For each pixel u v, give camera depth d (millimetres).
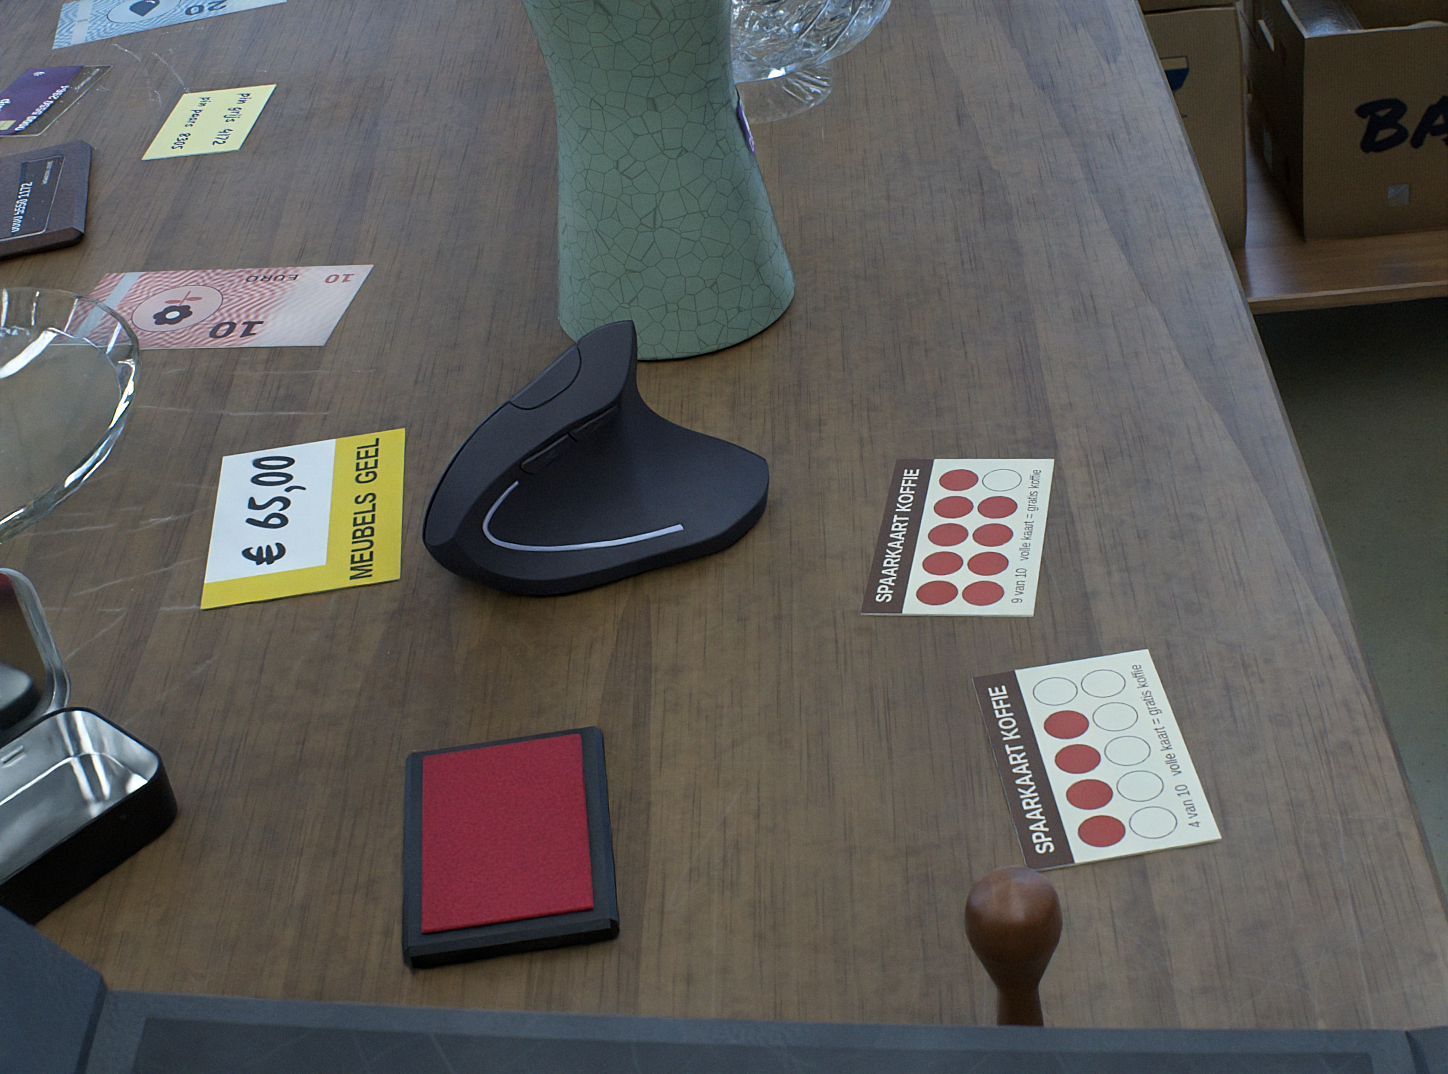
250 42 1261
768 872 678
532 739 728
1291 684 718
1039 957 569
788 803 702
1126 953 634
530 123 1124
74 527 876
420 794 712
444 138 1122
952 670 744
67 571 852
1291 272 2440
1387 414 2489
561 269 935
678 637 776
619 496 805
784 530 819
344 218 1064
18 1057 392
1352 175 2439
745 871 680
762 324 929
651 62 864
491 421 788
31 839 726
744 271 917
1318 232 2478
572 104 886
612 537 802
